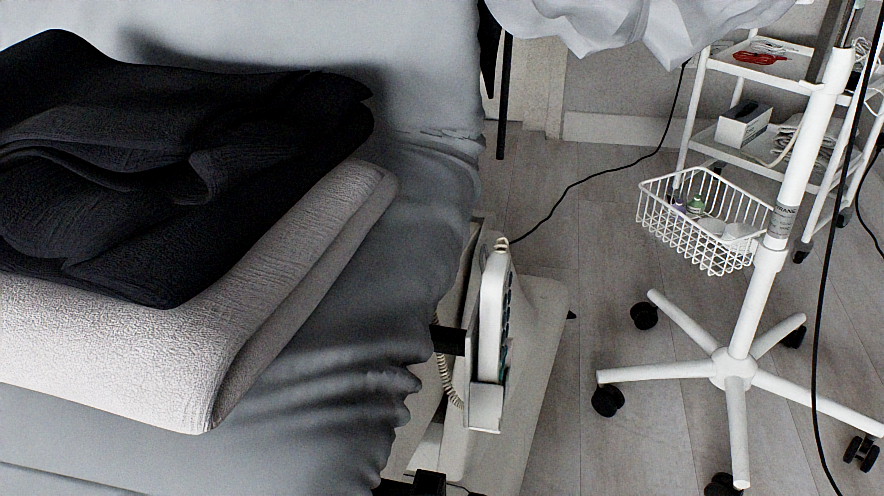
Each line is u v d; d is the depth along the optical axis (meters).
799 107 1.998
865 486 1.109
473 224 1.223
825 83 0.889
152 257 0.419
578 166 2.026
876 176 1.758
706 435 1.198
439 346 0.690
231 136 0.473
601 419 1.230
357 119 0.596
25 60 0.598
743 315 1.134
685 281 1.562
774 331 1.274
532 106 2.186
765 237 1.053
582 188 1.918
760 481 1.119
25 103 0.562
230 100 0.537
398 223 0.632
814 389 1.041
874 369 1.327
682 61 0.252
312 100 0.563
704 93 2.020
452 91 0.717
